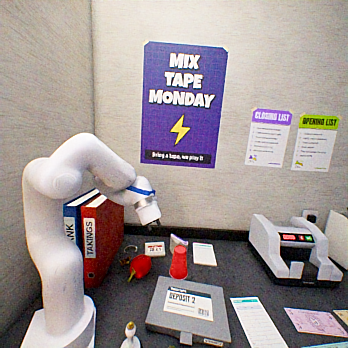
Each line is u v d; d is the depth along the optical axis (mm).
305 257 684
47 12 475
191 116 775
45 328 355
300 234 675
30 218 370
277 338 430
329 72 740
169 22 705
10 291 418
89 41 695
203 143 799
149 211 483
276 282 596
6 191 392
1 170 378
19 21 397
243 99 762
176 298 488
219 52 725
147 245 758
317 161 814
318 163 816
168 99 761
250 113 773
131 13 699
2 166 379
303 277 599
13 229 415
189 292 511
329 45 720
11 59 384
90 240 508
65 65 562
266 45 720
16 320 440
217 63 733
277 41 717
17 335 400
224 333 405
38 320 374
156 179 833
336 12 697
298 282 596
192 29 709
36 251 351
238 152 807
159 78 745
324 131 787
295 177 830
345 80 746
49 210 392
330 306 533
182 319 431
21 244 440
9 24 375
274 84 750
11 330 410
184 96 759
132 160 815
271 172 825
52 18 494
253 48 723
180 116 775
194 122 780
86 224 498
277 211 864
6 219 396
